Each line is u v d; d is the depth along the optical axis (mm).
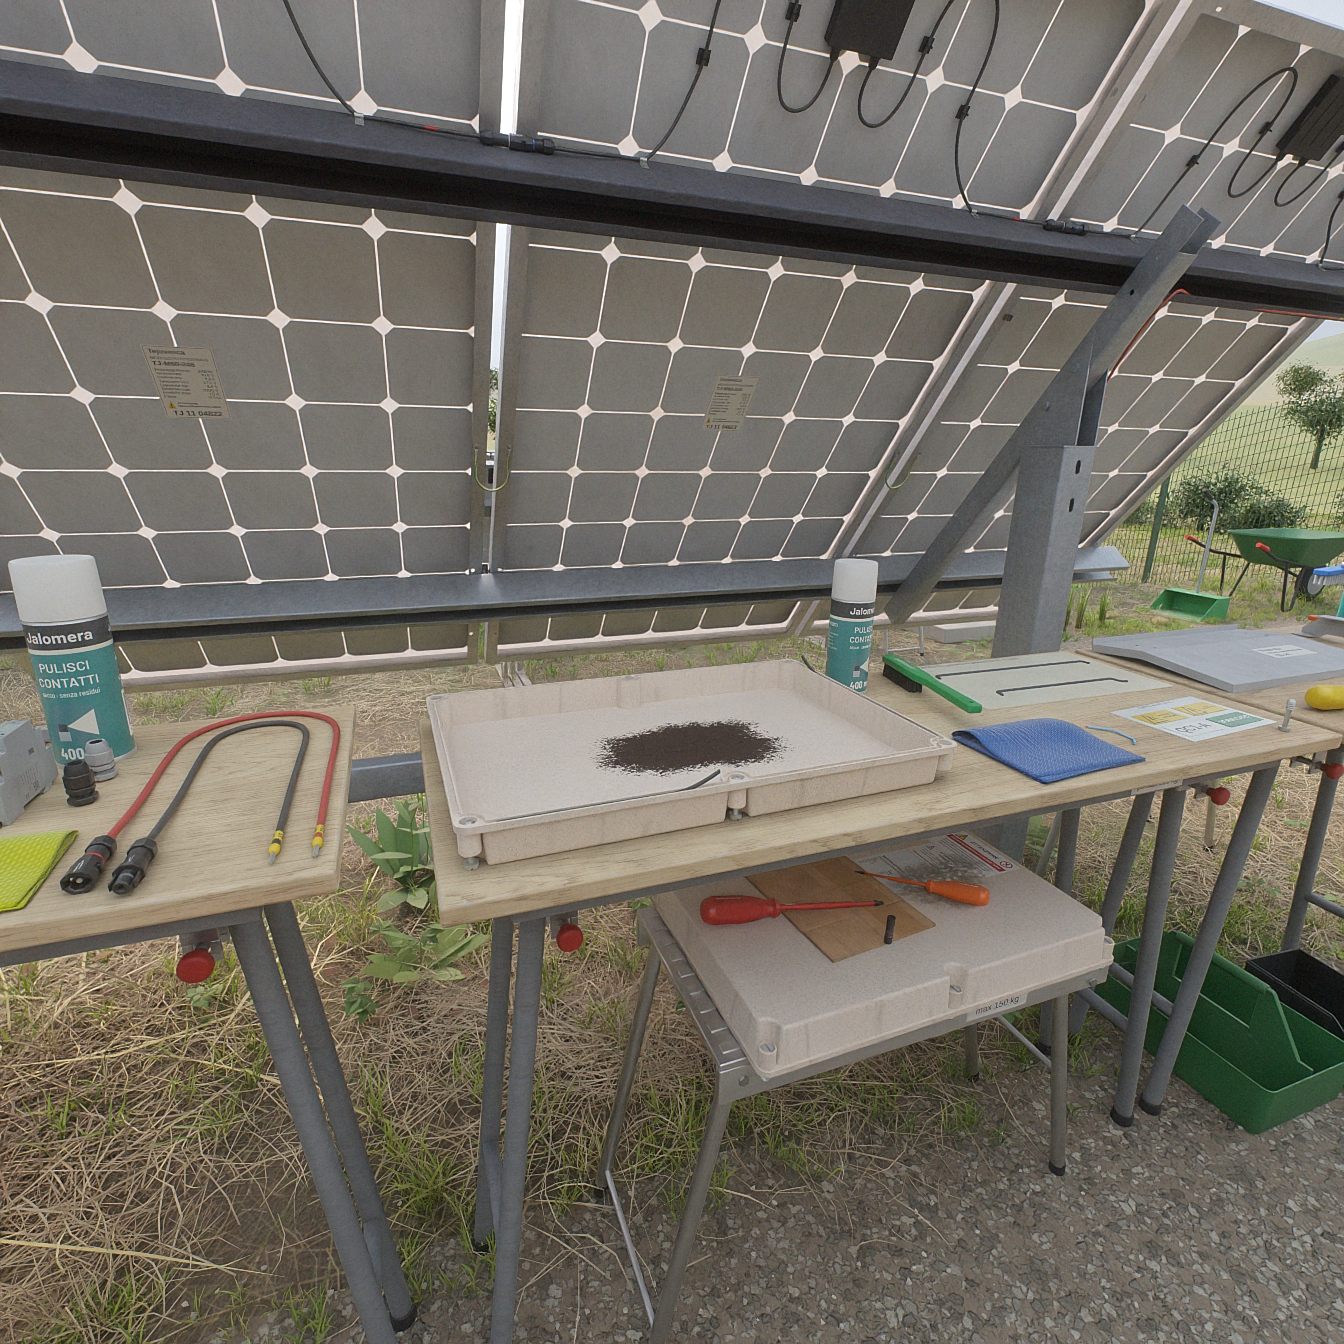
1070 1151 1246
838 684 998
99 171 861
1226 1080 1307
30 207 978
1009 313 1516
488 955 1636
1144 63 1187
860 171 1230
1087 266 1466
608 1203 1149
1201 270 1433
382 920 1683
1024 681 1163
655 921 1044
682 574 1898
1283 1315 1013
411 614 1716
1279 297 1662
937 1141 1260
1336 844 2211
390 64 954
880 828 718
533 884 609
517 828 629
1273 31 1181
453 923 583
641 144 1109
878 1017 830
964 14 1079
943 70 1135
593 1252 1079
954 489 2025
